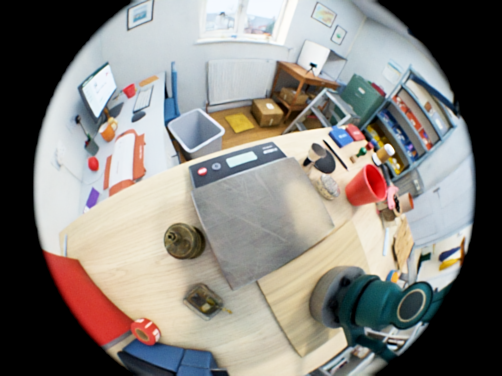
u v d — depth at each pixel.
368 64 1.036
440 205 0.572
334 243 0.265
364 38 0.706
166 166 0.454
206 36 0.771
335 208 0.317
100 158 0.396
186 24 0.480
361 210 0.331
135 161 0.399
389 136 1.381
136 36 0.294
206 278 0.210
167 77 0.922
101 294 0.099
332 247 0.260
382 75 0.941
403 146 1.042
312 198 0.261
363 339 0.078
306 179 0.277
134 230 0.212
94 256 0.145
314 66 1.023
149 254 0.202
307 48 1.038
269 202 0.242
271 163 0.277
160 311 0.154
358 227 0.306
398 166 1.258
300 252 0.214
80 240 0.137
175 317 0.157
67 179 0.194
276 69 1.395
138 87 0.681
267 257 0.203
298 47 1.102
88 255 0.135
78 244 0.127
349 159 0.410
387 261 0.273
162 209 0.246
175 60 0.799
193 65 0.956
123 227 0.206
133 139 0.424
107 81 0.337
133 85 0.549
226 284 0.212
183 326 0.151
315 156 0.285
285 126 1.754
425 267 0.953
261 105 1.529
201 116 0.973
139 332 0.089
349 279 0.182
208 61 0.951
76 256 0.105
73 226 0.136
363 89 1.078
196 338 0.142
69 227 0.124
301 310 0.194
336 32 0.802
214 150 0.974
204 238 0.233
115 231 0.196
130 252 0.190
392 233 0.322
